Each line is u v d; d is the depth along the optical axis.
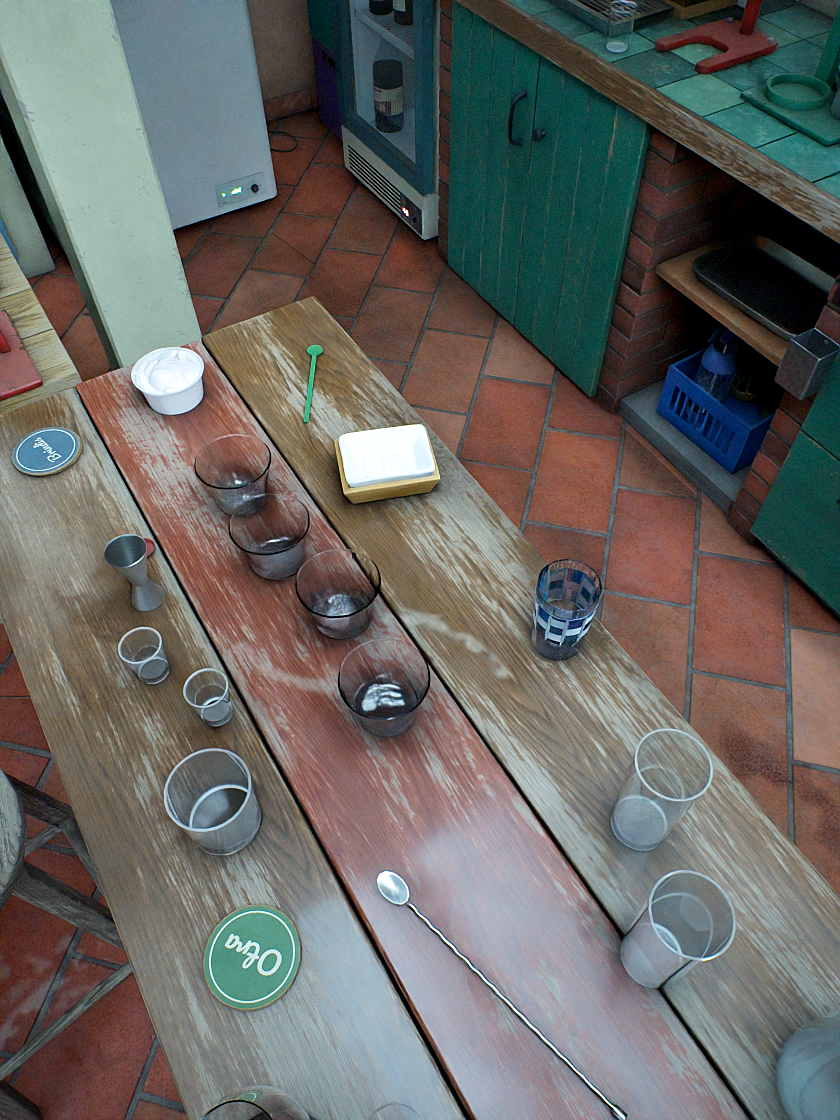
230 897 0.792
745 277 2.052
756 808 0.840
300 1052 0.716
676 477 2.338
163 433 1.159
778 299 2.000
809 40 1.926
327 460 1.126
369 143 3.004
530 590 0.998
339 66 2.948
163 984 0.748
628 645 2.017
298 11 3.306
